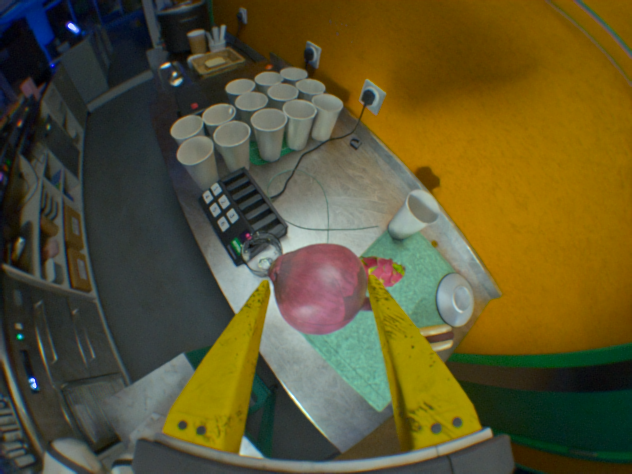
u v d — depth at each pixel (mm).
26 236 597
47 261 718
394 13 365
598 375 217
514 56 231
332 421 385
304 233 551
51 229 822
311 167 635
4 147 395
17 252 520
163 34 816
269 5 657
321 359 441
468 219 538
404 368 85
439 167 543
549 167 285
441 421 59
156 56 966
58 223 905
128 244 1315
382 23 409
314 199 594
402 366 86
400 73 474
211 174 508
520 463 550
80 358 625
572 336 313
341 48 567
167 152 596
